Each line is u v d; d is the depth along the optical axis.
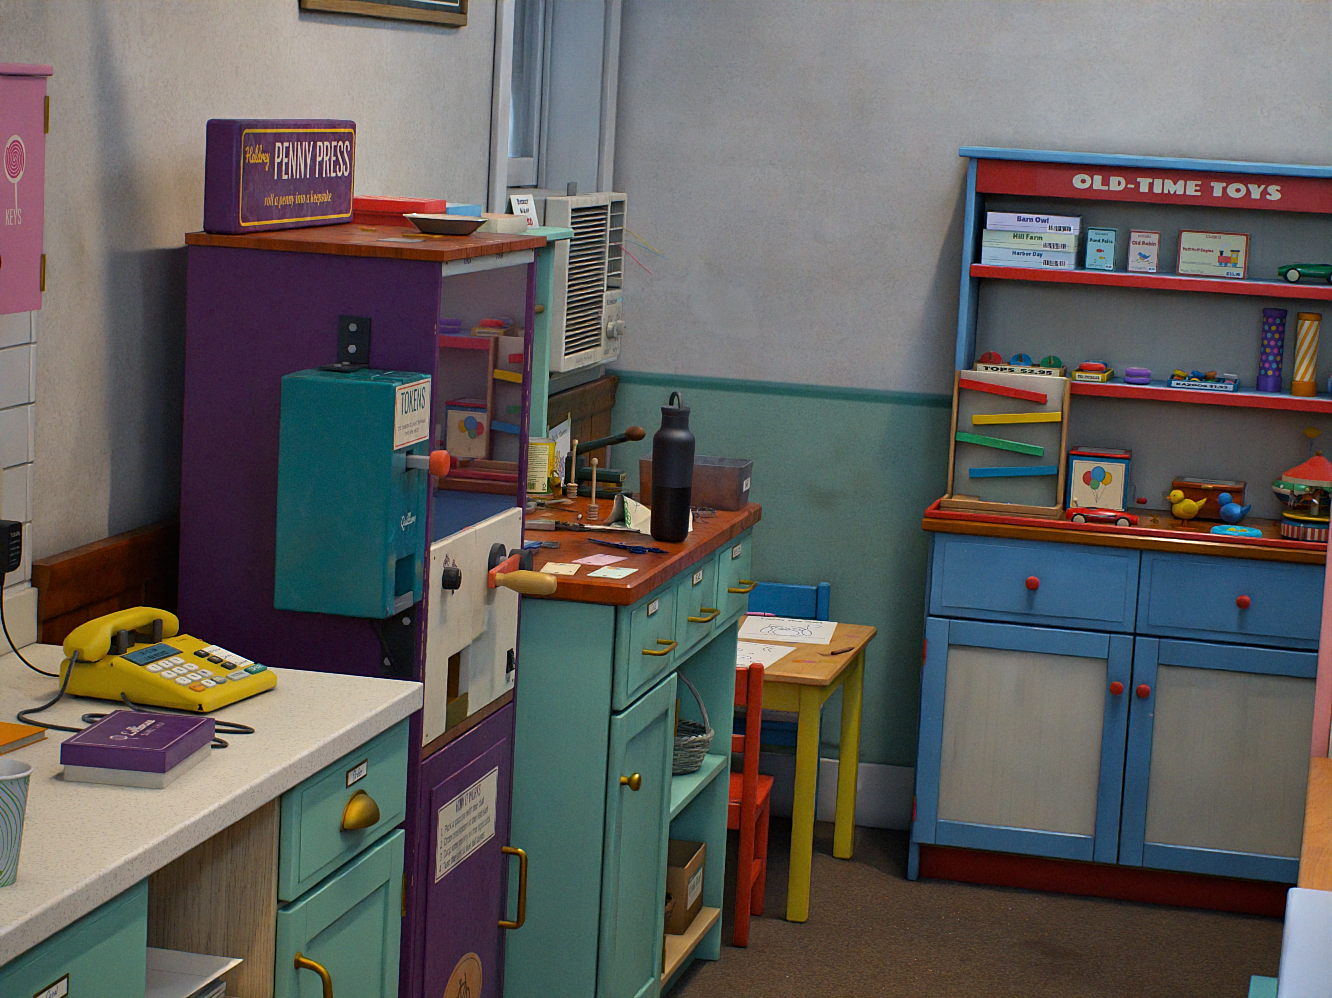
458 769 4.331
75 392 4.011
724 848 5.680
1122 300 6.523
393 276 4.054
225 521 4.155
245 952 3.421
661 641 4.857
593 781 4.681
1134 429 6.551
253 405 4.124
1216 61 6.444
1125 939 6.012
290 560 3.953
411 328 4.057
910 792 6.788
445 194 5.551
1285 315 6.372
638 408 6.842
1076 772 6.251
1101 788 6.235
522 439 4.542
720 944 5.824
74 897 2.773
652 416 6.836
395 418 3.906
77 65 3.931
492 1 5.742
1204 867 6.205
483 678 4.420
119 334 4.138
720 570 5.316
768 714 6.556
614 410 6.856
